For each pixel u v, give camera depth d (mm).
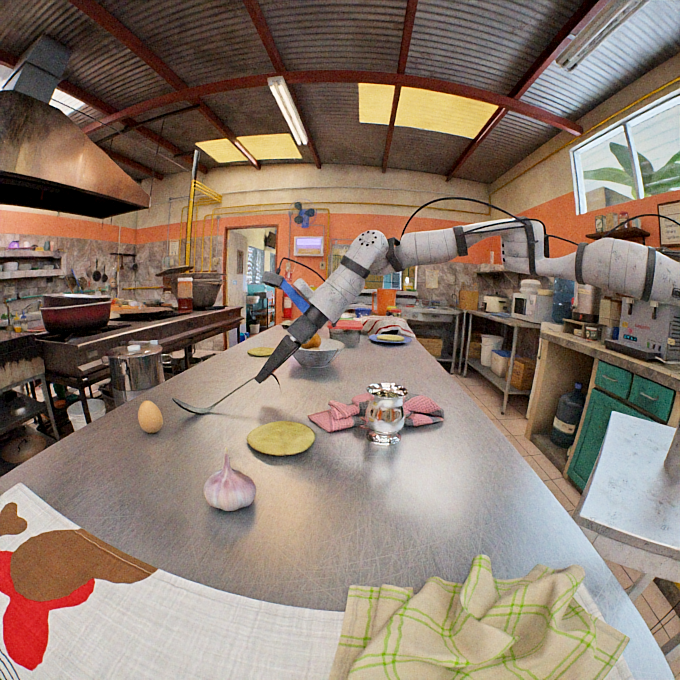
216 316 2922
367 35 1372
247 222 4344
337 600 175
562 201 2240
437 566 208
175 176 4244
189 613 137
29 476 207
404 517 280
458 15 996
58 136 1018
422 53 1501
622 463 300
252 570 198
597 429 1228
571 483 1392
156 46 1173
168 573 170
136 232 4459
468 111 2194
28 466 223
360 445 437
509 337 3586
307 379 744
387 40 1397
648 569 131
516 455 387
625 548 170
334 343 942
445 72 1673
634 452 318
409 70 1746
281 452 386
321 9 1101
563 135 1955
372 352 1072
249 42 1412
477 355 3822
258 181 4215
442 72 1680
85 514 200
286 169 4160
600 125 1395
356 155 3730
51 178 1104
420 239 548
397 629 126
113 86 1486
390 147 3380
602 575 139
